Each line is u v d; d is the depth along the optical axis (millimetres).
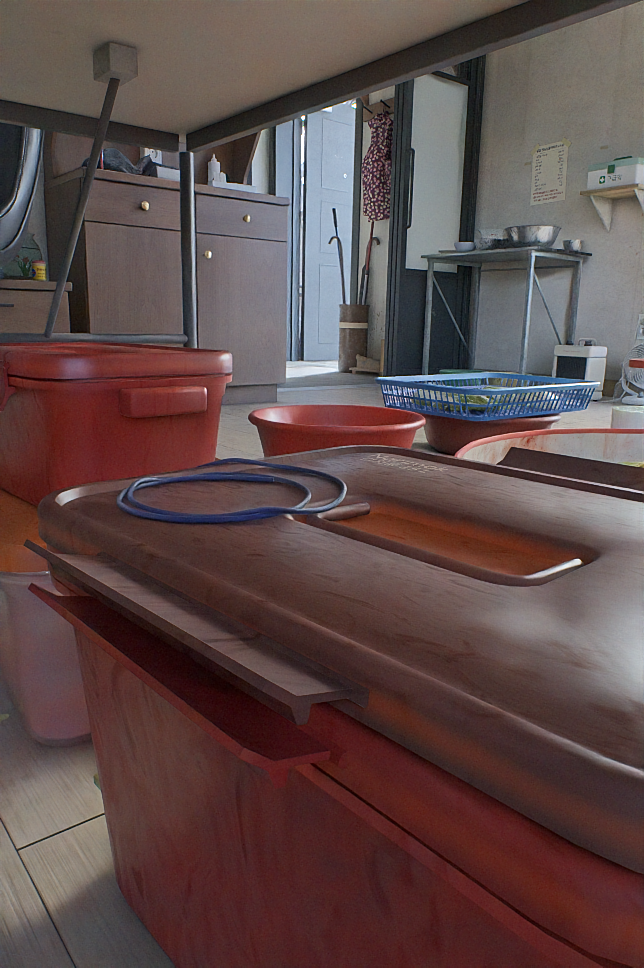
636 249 3398
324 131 5678
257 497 395
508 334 4027
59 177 2494
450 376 2087
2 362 565
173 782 327
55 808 507
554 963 170
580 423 2579
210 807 302
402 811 191
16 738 590
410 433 1527
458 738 178
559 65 3589
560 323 3762
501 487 433
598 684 197
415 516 391
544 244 3376
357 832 224
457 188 4002
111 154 2506
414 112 3704
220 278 2723
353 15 842
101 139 1035
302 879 256
